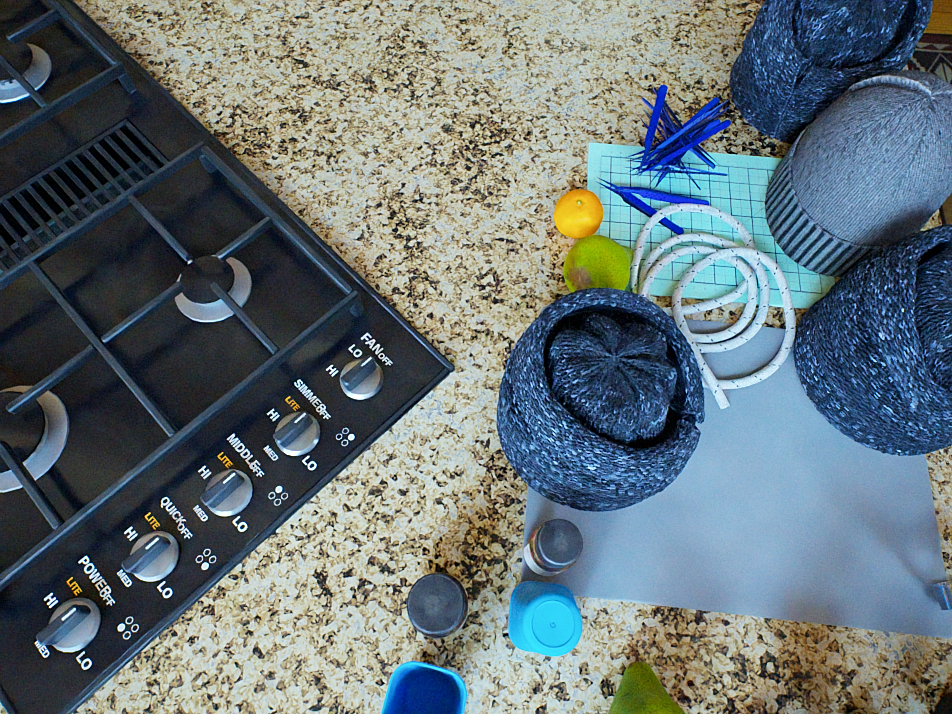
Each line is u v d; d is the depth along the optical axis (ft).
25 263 2.382
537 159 2.795
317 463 2.246
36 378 2.359
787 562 2.142
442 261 2.594
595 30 3.096
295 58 3.010
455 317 2.498
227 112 2.882
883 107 2.165
